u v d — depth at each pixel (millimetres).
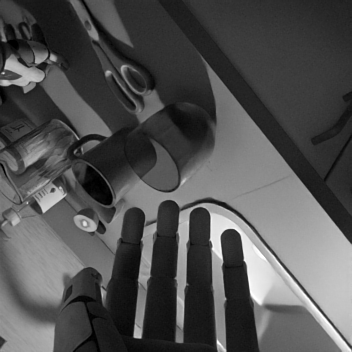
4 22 541
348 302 441
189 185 501
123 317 174
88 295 154
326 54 527
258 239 470
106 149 461
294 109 446
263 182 409
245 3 464
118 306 179
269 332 778
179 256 778
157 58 396
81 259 808
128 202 647
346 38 574
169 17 354
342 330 482
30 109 669
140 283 861
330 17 569
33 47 404
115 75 441
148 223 648
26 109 679
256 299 833
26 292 760
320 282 451
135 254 208
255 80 425
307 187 376
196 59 364
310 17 537
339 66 535
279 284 743
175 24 355
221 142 412
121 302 182
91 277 179
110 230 779
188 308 186
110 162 450
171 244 215
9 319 729
